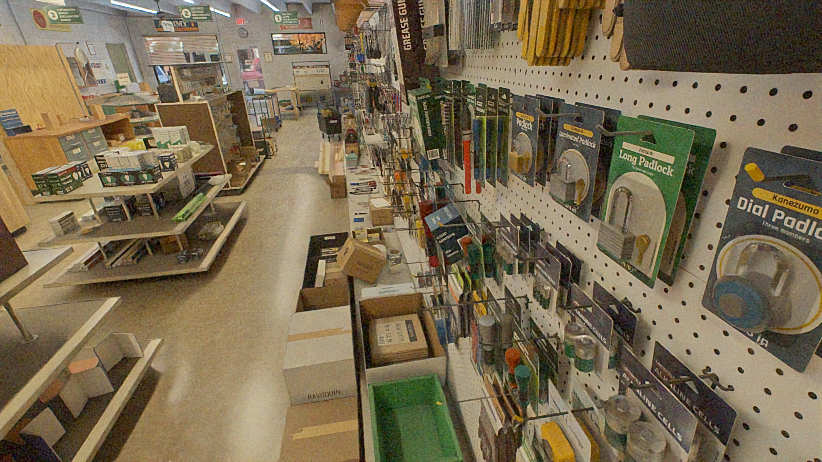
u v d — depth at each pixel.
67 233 2.835
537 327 0.691
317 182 5.394
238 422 1.873
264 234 3.856
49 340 1.744
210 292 2.923
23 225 3.996
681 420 0.338
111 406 1.806
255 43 12.324
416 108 1.113
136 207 3.079
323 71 12.660
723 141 0.351
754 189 0.271
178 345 2.390
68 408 1.713
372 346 1.865
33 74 5.023
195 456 1.719
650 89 0.428
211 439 1.794
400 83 1.309
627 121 0.403
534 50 0.532
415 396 1.608
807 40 0.160
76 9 7.121
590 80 0.530
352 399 1.667
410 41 1.176
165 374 2.172
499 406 0.855
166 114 4.380
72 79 5.743
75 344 1.714
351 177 4.690
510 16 0.679
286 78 12.943
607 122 0.470
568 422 0.541
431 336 1.915
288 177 5.655
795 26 0.160
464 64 1.056
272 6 9.683
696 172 0.357
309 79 12.744
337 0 4.737
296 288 2.942
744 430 0.359
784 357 0.277
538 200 0.713
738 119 0.336
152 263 3.071
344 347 1.719
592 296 0.576
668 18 0.201
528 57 0.549
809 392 0.307
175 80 4.247
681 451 0.351
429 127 1.121
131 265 3.050
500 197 0.895
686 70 0.210
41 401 1.844
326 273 2.452
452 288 1.144
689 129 0.331
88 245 3.732
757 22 0.168
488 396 0.883
